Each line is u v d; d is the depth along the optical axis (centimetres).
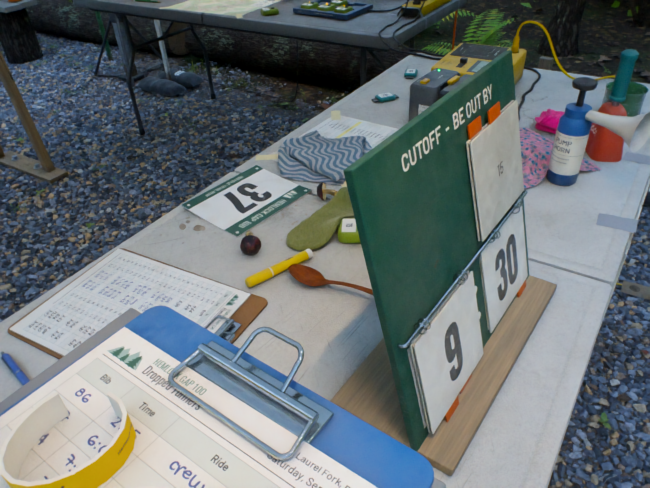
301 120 316.1
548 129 122.6
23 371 72.7
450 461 57.8
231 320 76.6
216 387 32.4
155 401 31.8
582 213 96.7
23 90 383.0
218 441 29.4
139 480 27.8
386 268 49.5
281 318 78.6
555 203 99.7
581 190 102.9
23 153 300.5
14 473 27.9
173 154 290.7
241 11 230.8
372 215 46.7
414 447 59.0
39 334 77.3
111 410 31.4
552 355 70.7
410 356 55.0
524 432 61.7
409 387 55.7
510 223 71.6
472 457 59.5
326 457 28.3
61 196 260.5
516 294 78.1
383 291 49.6
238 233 96.3
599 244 89.2
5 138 317.2
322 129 130.4
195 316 78.8
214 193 107.1
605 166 109.9
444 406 60.5
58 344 75.5
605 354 165.8
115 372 33.7
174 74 373.0
